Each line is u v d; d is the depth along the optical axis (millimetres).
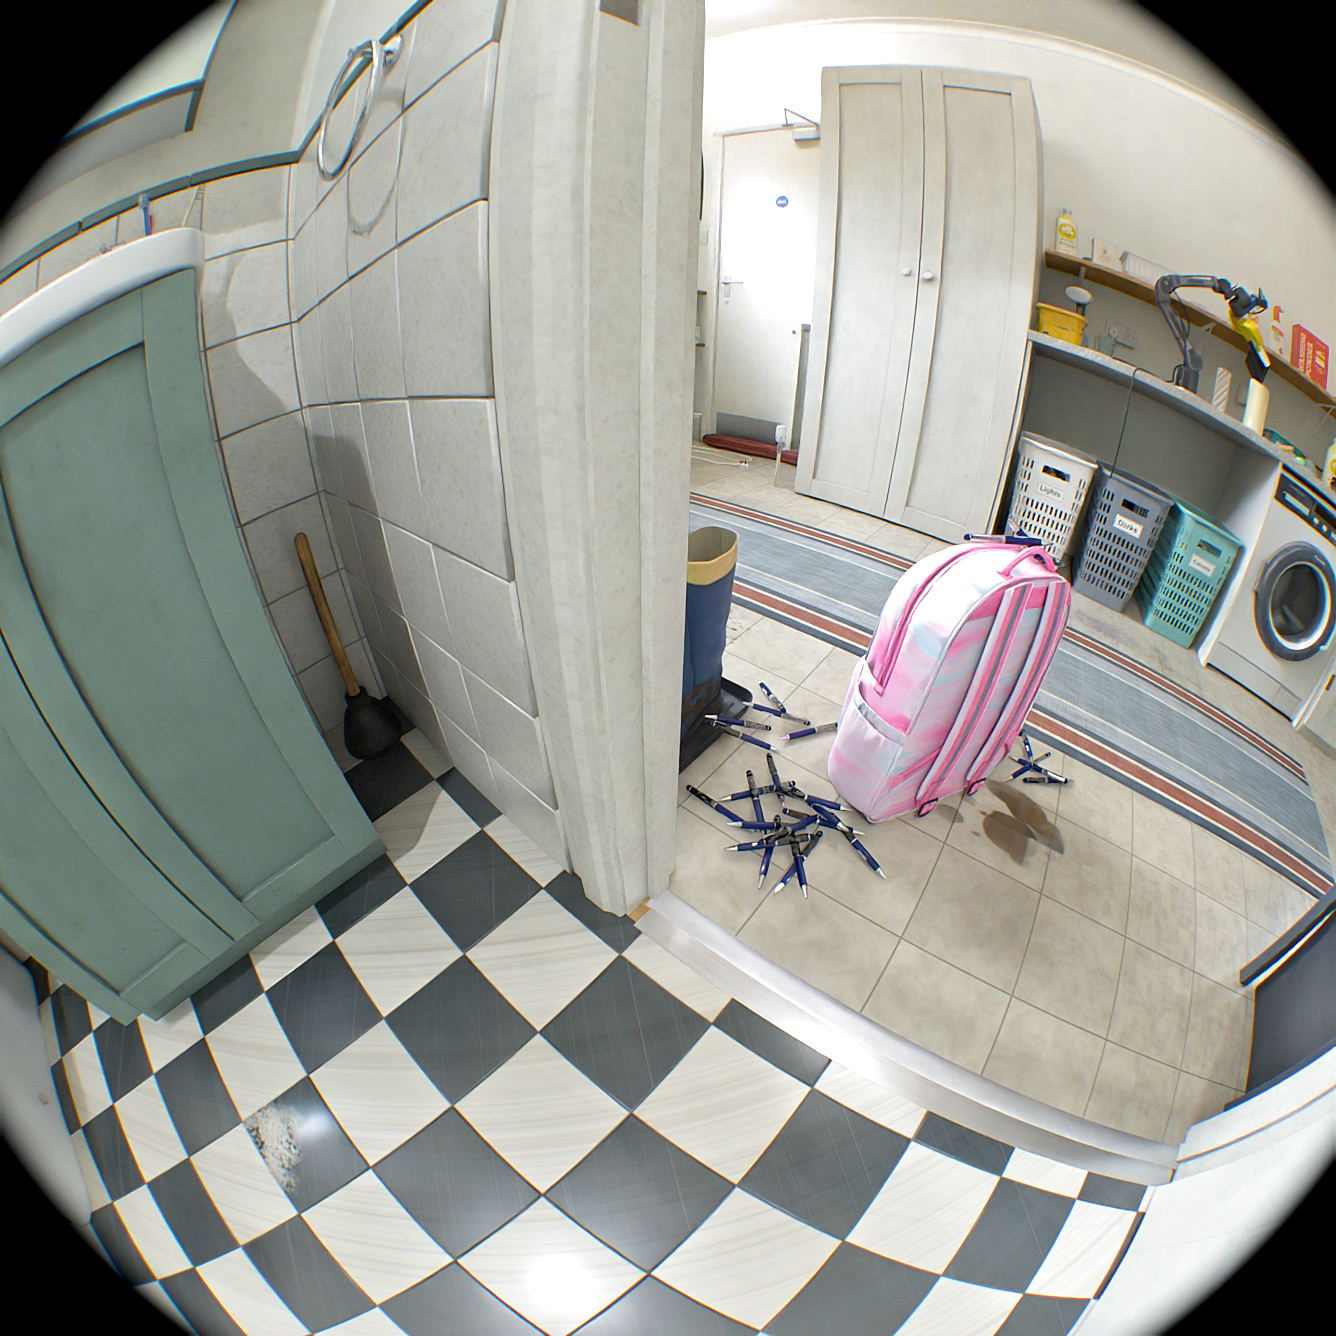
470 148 195
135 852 300
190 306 193
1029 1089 395
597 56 124
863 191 1206
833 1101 434
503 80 154
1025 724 954
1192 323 919
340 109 223
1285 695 932
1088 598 1522
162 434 231
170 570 289
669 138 183
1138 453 1431
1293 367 524
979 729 703
